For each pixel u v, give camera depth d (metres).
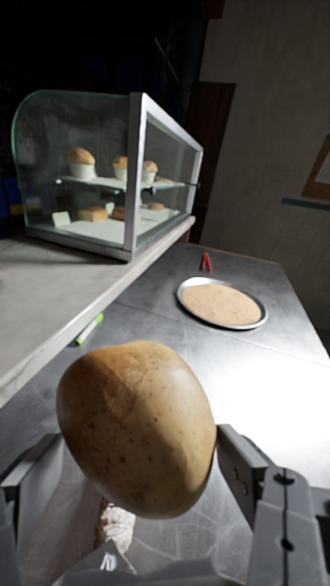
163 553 0.272
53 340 0.324
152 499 0.076
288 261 2.221
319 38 1.511
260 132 1.836
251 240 2.245
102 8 11.267
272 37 1.576
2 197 4.090
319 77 1.592
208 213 2.256
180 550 0.276
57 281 0.466
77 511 0.294
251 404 0.471
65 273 0.502
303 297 2.337
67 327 0.351
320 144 1.753
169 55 2.184
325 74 1.577
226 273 1.108
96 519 0.265
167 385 0.096
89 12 11.628
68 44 12.859
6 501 0.066
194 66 1.766
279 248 2.192
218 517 0.308
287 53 1.588
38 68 4.062
